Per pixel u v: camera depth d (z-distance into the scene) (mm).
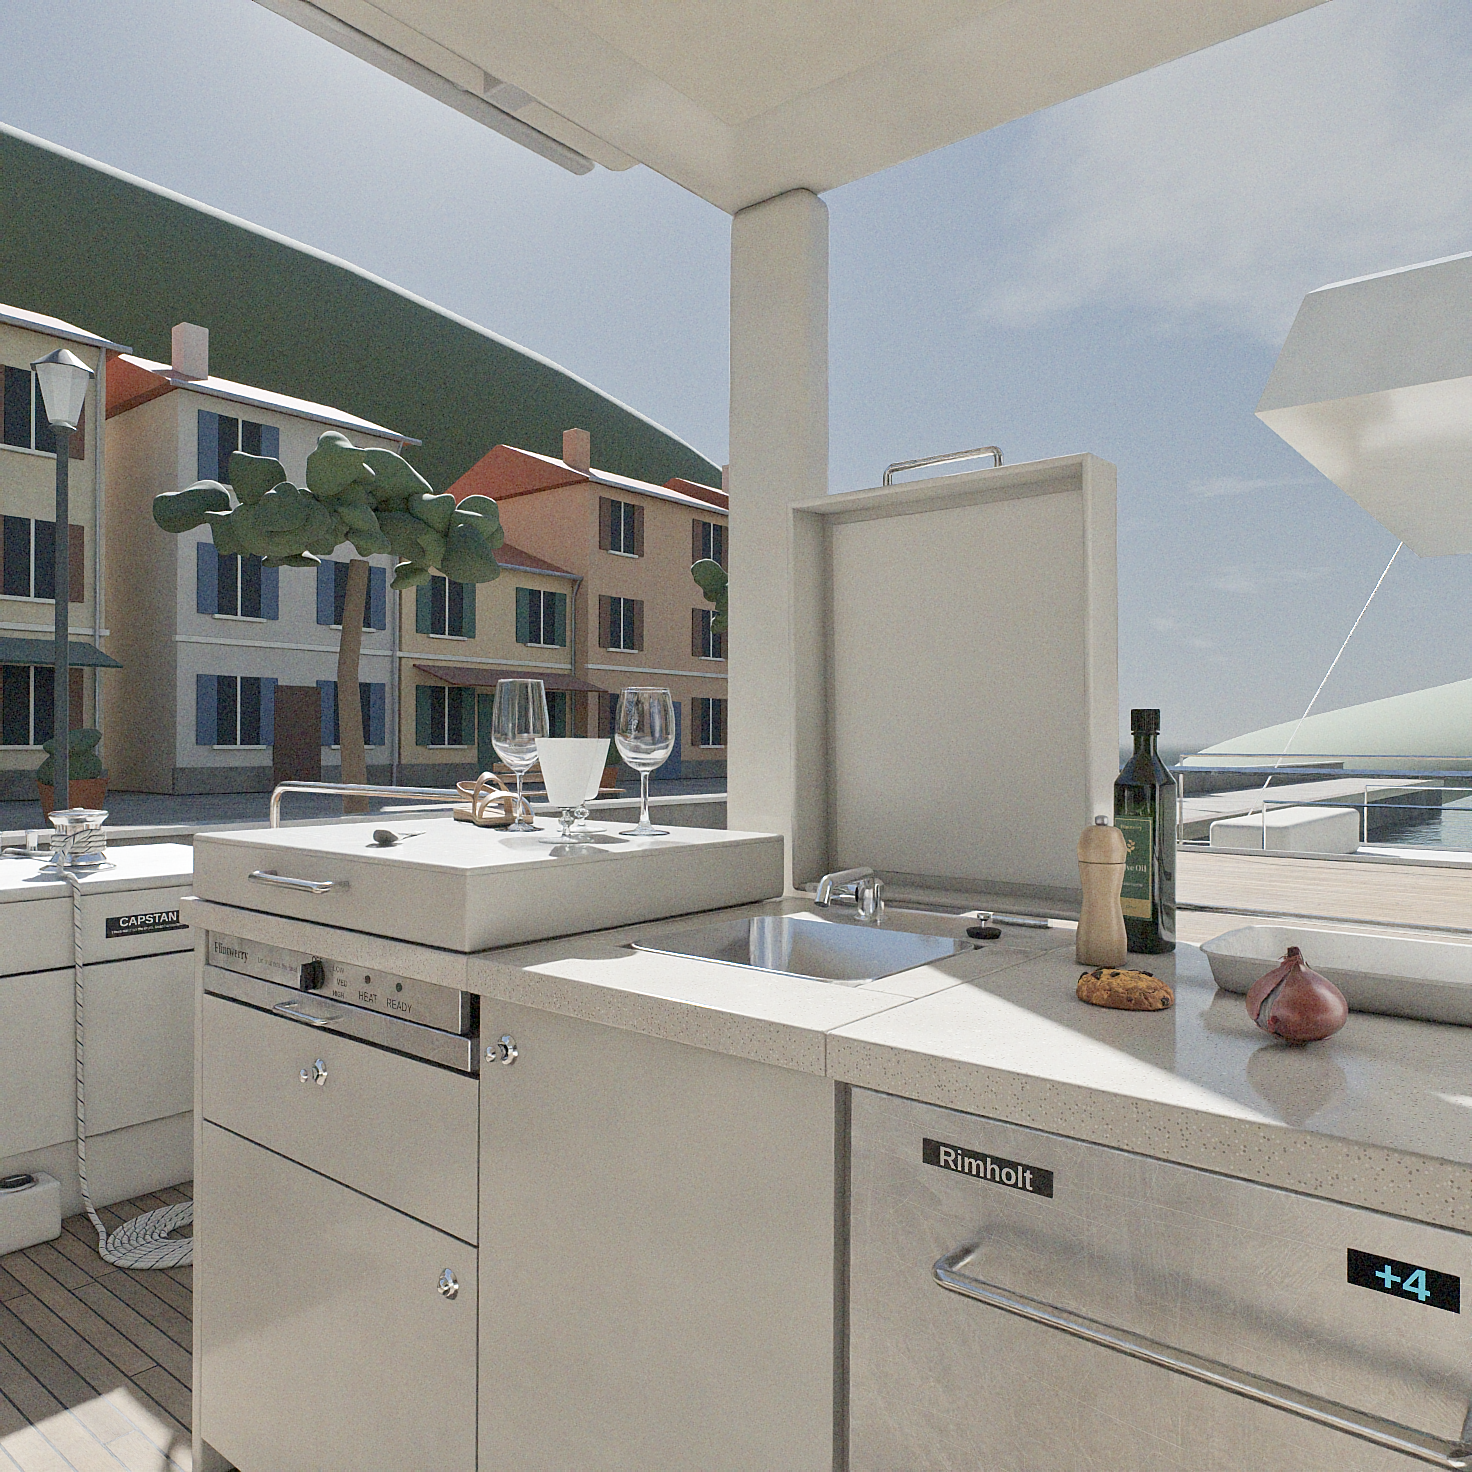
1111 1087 782
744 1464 1006
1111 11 1437
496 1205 1233
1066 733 1507
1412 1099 759
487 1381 1242
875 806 1706
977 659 1588
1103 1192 796
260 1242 1566
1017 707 1552
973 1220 862
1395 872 5847
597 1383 1129
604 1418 1122
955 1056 857
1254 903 4691
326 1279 1456
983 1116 858
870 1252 922
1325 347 3204
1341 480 4118
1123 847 1205
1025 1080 816
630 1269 1100
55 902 2599
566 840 1545
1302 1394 673
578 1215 1148
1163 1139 752
